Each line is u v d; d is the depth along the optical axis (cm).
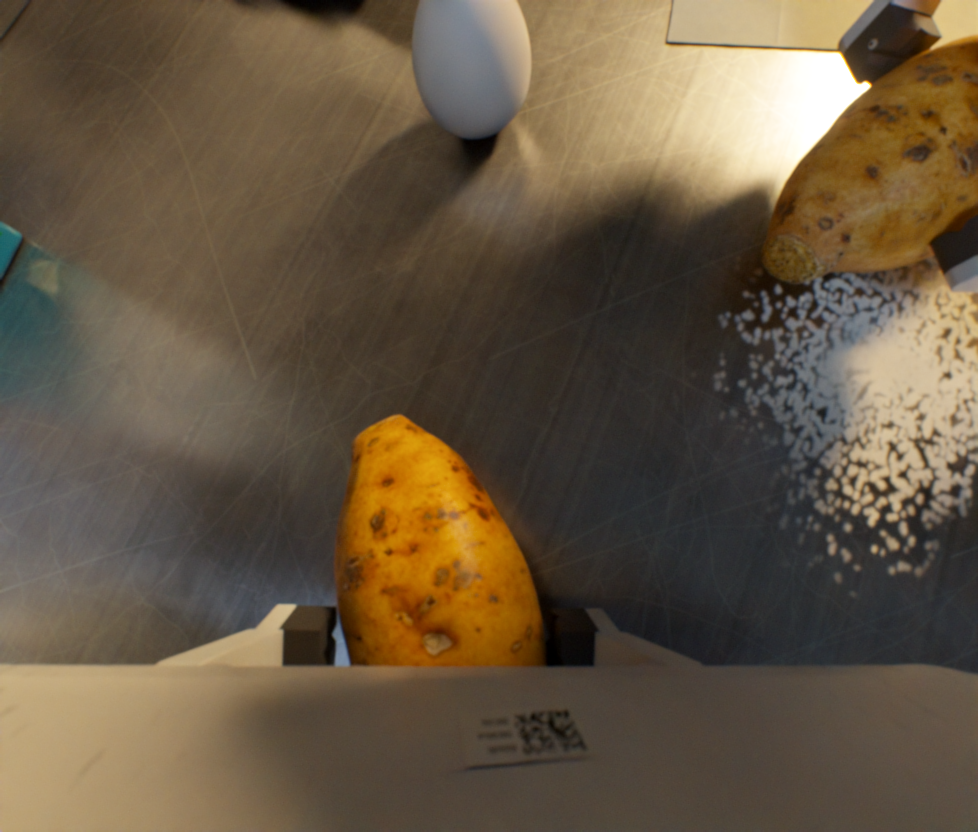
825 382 15.5
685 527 15.1
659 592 14.7
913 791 5.7
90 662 16.4
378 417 17.3
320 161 20.5
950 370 15.2
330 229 19.6
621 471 15.7
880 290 16.1
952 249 12.8
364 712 6.7
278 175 20.6
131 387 18.9
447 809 5.2
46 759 5.6
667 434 15.8
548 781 5.6
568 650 11.6
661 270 17.3
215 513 17.1
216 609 16.3
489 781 5.6
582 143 19.1
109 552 17.3
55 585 17.2
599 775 5.8
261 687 7.2
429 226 19.0
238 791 5.3
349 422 17.4
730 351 16.3
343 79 21.5
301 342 18.4
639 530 15.2
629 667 8.4
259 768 5.6
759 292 16.6
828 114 18.0
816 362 15.7
